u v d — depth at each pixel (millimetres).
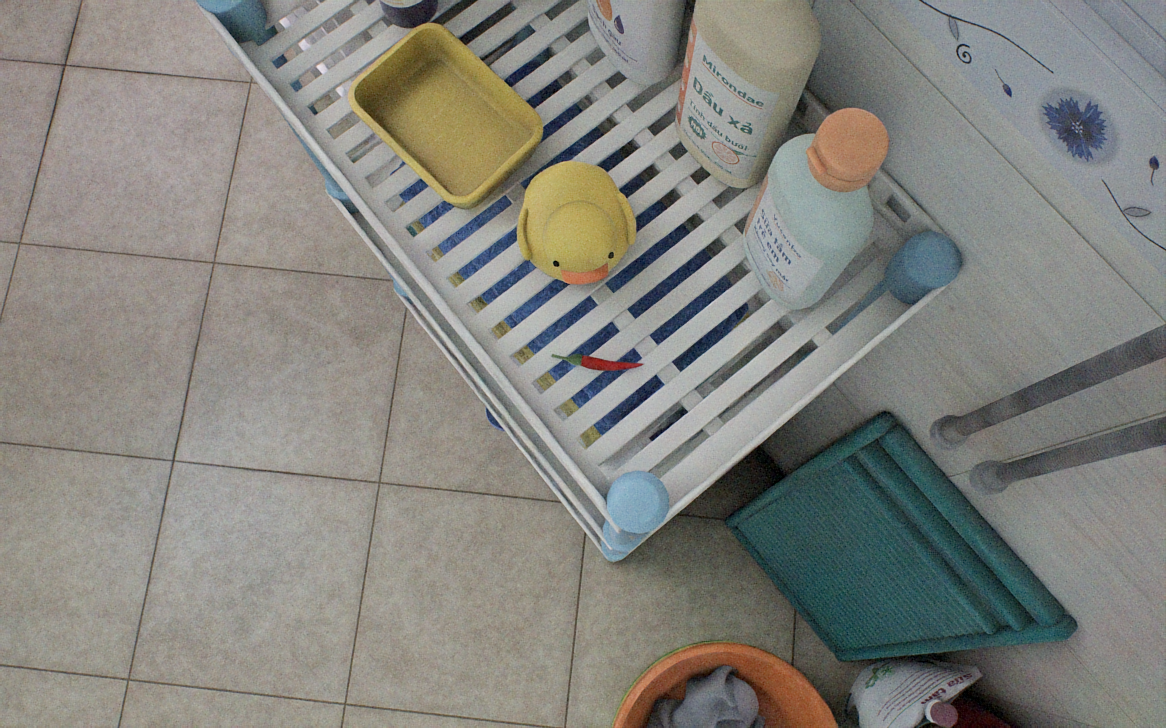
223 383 1376
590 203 549
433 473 1345
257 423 1363
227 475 1346
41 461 1352
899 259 582
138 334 1394
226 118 1472
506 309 608
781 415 558
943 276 568
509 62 648
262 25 652
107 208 1439
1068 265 507
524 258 588
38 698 1279
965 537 832
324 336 1391
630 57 613
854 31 529
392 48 619
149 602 1307
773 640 1291
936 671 1134
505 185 627
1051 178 473
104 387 1376
